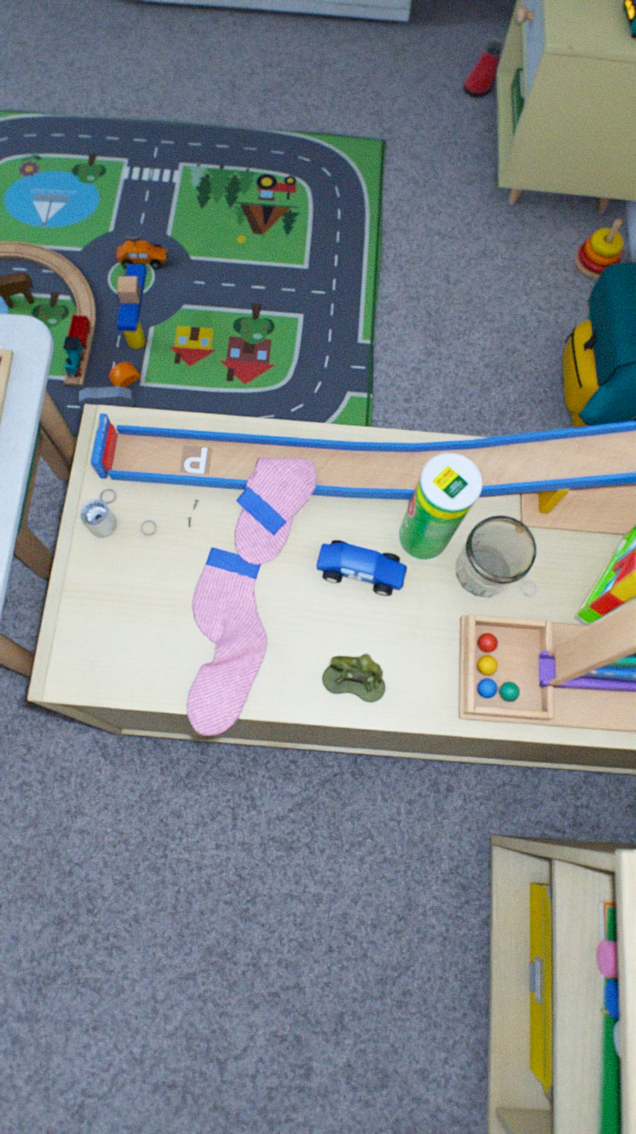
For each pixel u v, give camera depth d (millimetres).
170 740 1373
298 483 946
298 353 1634
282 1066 1212
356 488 952
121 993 1239
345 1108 1196
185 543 951
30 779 1343
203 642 912
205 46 1931
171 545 950
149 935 1268
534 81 1435
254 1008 1238
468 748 1138
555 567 957
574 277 1730
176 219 1740
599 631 732
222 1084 1201
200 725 879
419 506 825
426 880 1310
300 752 1373
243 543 948
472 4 2016
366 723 887
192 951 1263
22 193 1752
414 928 1285
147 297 1668
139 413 1008
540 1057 1129
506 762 1313
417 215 1773
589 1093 915
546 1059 1092
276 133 1834
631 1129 657
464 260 1735
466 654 893
